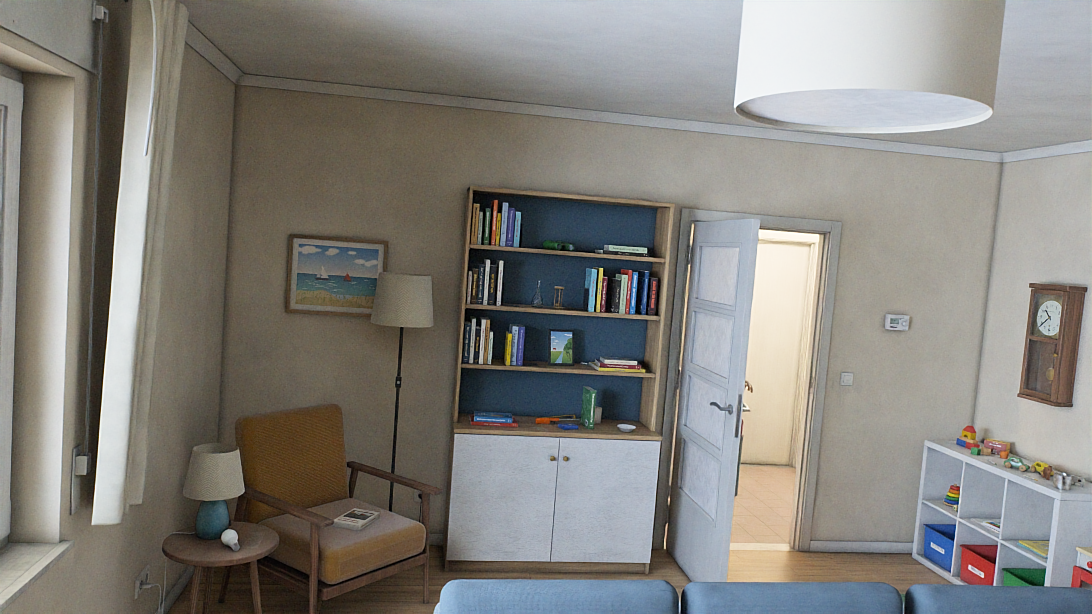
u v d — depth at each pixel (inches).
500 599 89.54
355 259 181.96
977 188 204.58
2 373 93.32
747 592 94.99
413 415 187.26
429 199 183.89
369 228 182.36
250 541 127.19
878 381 204.63
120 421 102.44
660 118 188.78
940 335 206.26
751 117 67.57
